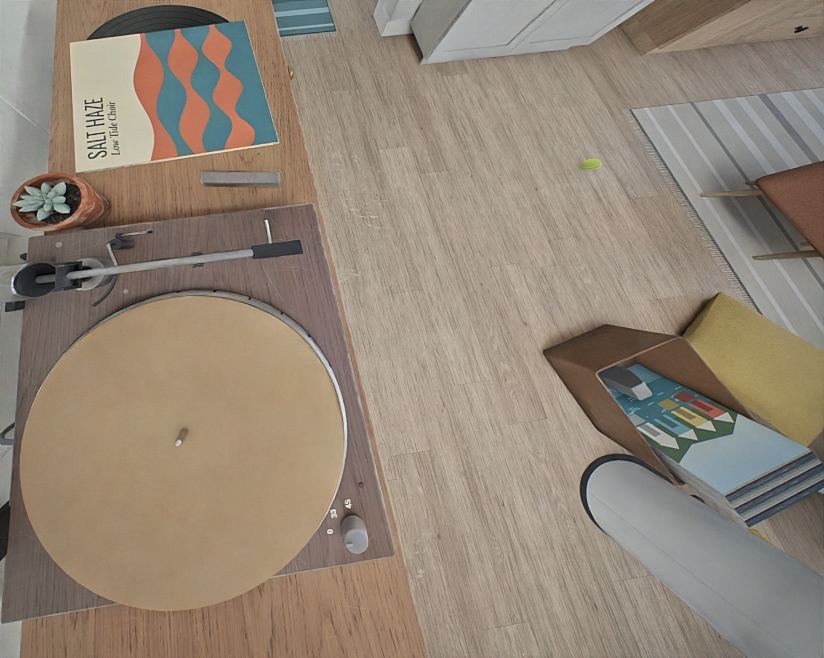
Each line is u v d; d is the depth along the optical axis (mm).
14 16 450
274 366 241
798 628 534
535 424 949
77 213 298
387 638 254
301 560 223
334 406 233
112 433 227
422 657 250
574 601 822
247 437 226
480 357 1007
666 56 1401
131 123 400
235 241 297
